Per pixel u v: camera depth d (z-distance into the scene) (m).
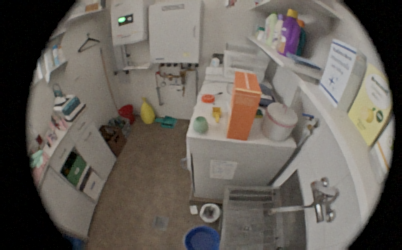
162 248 0.908
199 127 0.691
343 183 0.300
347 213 0.221
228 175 0.857
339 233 0.206
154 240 0.958
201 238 1.033
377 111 0.123
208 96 0.856
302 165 0.618
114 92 1.891
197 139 0.655
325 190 0.309
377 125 0.124
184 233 1.062
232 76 1.132
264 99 0.852
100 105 1.602
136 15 0.961
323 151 0.466
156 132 2.015
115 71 1.666
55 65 0.573
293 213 0.553
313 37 0.490
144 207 1.208
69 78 0.908
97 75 1.404
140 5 0.882
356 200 0.204
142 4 0.879
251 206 0.890
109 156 1.400
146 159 1.660
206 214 1.190
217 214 1.082
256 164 0.751
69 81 0.921
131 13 0.935
